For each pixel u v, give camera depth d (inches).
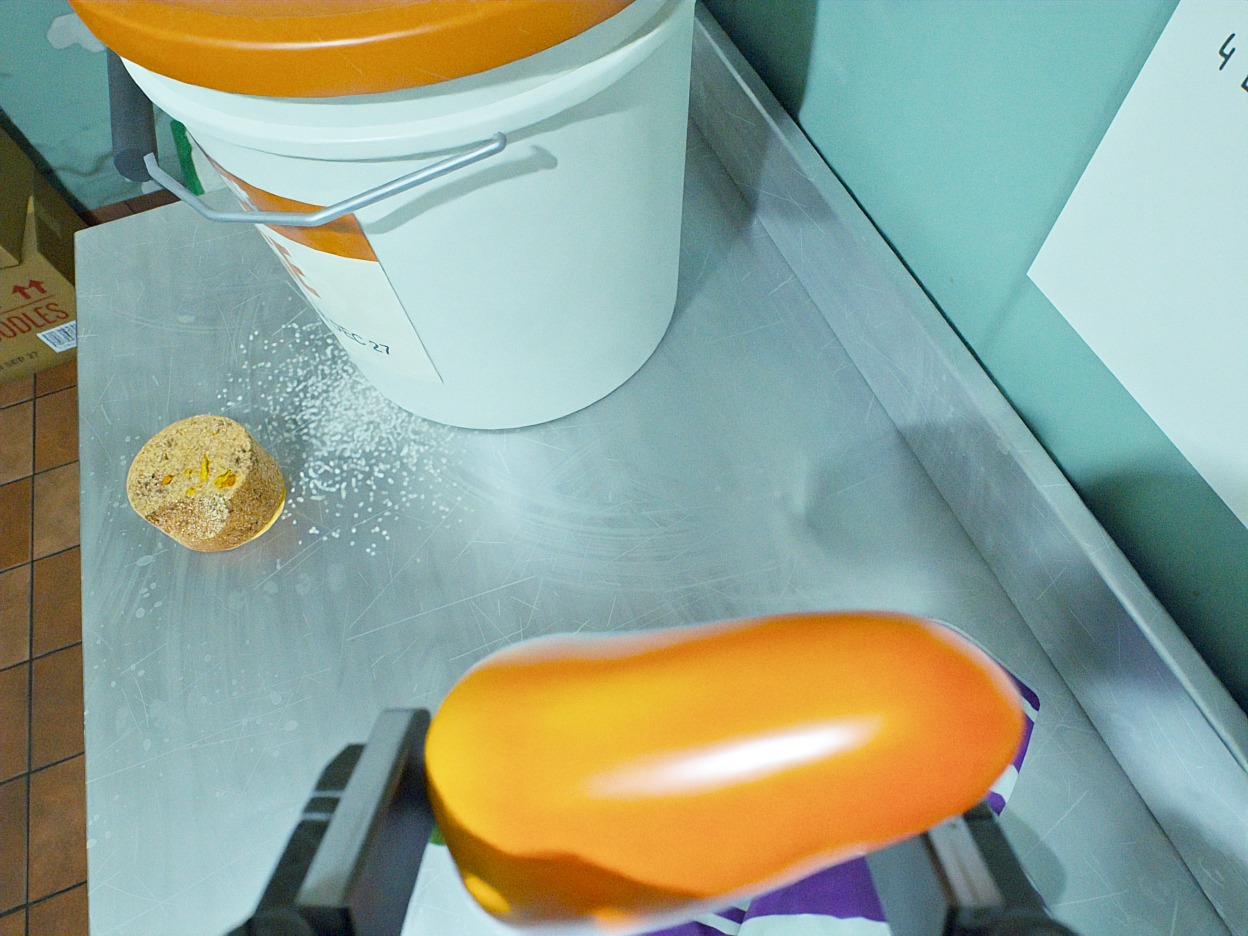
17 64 58.61
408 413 19.10
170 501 16.48
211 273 21.88
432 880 14.06
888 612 3.81
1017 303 14.53
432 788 4.33
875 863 4.54
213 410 19.54
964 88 13.90
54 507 59.39
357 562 17.23
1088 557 13.01
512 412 17.90
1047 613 14.71
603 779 3.83
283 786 15.02
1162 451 12.45
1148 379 12.13
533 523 17.42
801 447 17.91
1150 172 10.85
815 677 3.58
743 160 21.02
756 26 20.56
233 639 16.55
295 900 3.71
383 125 10.69
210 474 16.75
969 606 15.86
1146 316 11.75
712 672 3.83
